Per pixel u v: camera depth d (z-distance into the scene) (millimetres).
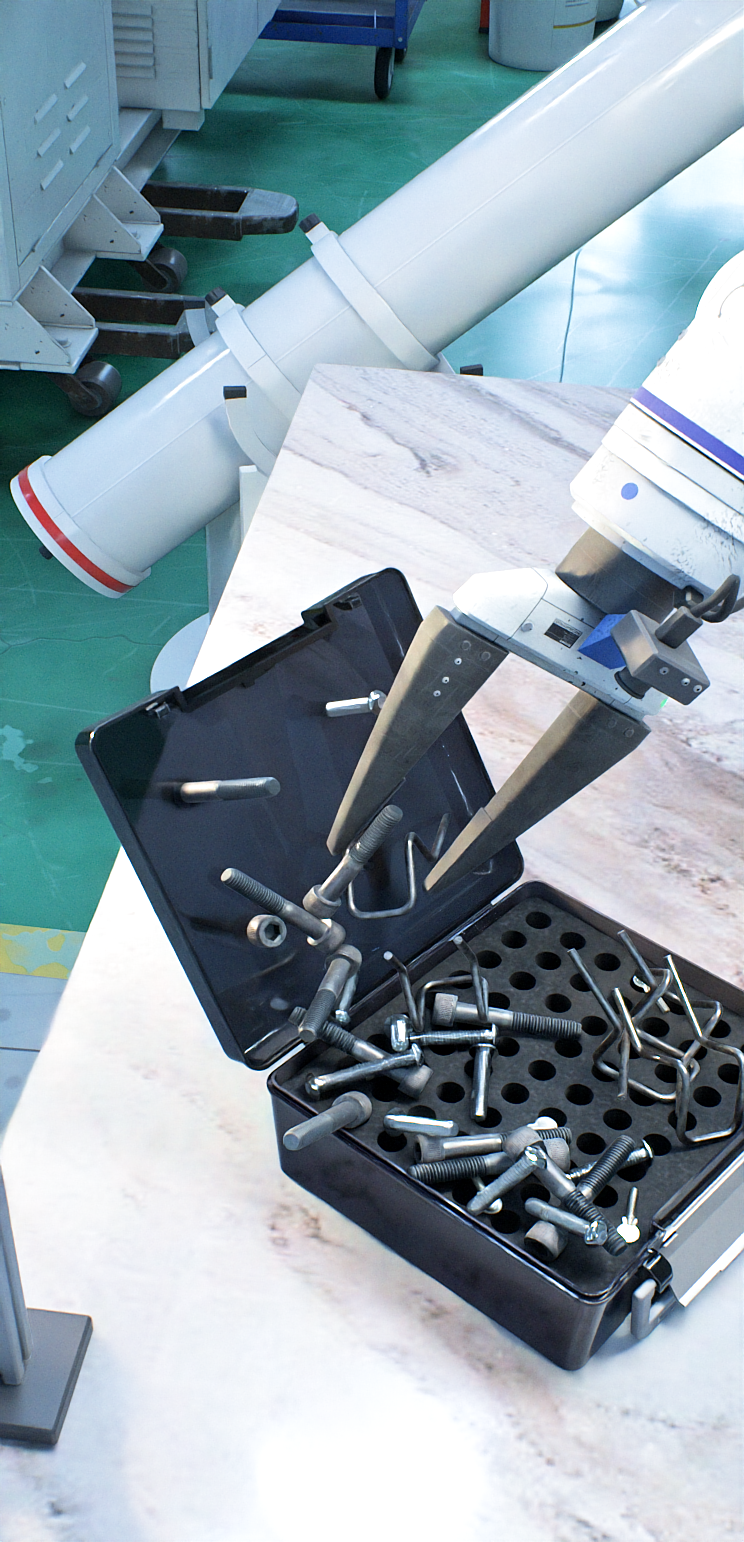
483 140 2026
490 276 2049
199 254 3720
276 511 1376
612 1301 766
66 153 2967
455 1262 807
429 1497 747
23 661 2559
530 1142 796
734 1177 830
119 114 3461
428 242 2027
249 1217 856
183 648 2527
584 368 3345
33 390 3220
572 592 831
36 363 2839
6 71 2632
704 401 785
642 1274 785
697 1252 815
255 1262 836
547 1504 745
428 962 908
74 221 3165
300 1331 808
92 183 3132
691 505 791
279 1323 811
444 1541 732
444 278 2039
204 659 1219
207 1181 872
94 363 3141
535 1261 762
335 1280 829
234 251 3737
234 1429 769
